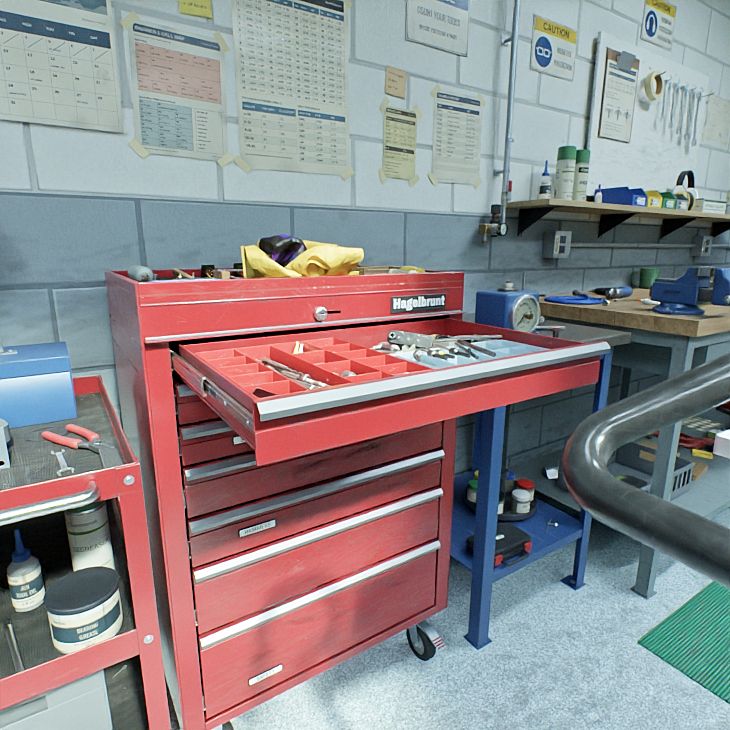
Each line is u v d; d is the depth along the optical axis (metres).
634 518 0.285
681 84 2.212
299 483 0.965
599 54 1.872
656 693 1.212
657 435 2.394
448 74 1.551
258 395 0.574
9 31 0.959
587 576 1.646
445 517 1.220
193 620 0.896
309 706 1.177
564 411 2.276
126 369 0.973
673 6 2.110
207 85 1.176
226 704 0.976
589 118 1.963
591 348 0.752
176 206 1.194
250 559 0.922
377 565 1.121
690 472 1.831
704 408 0.326
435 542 1.210
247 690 0.997
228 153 1.234
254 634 0.979
